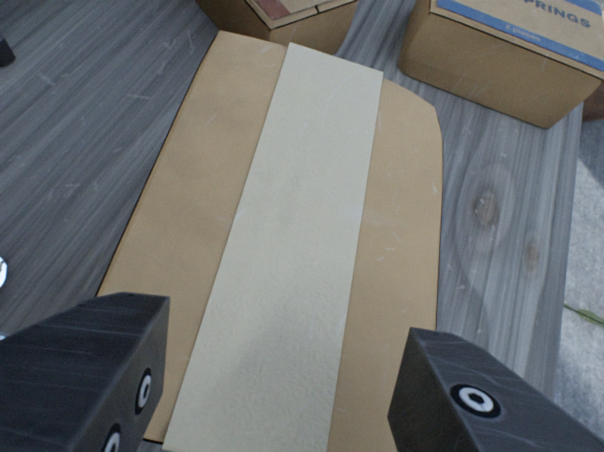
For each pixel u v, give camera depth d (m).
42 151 0.240
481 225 0.285
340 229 0.145
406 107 0.178
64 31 0.279
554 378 0.248
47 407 0.054
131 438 0.073
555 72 0.294
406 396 0.089
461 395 0.070
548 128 0.341
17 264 0.212
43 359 0.063
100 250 0.223
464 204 0.289
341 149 0.160
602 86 1.432
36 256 0.215
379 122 0.170
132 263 0.125
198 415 0.112
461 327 0.249
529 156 0.323
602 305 1.329
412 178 0.162
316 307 0.131
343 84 0.175
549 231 0.295
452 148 0.309
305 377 0.121
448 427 0.068
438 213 0.157
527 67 0.297
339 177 0.154
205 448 0.109
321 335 0.128
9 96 0.250
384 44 0.342
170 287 0.125
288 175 0.150
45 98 0.255
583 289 1.340
